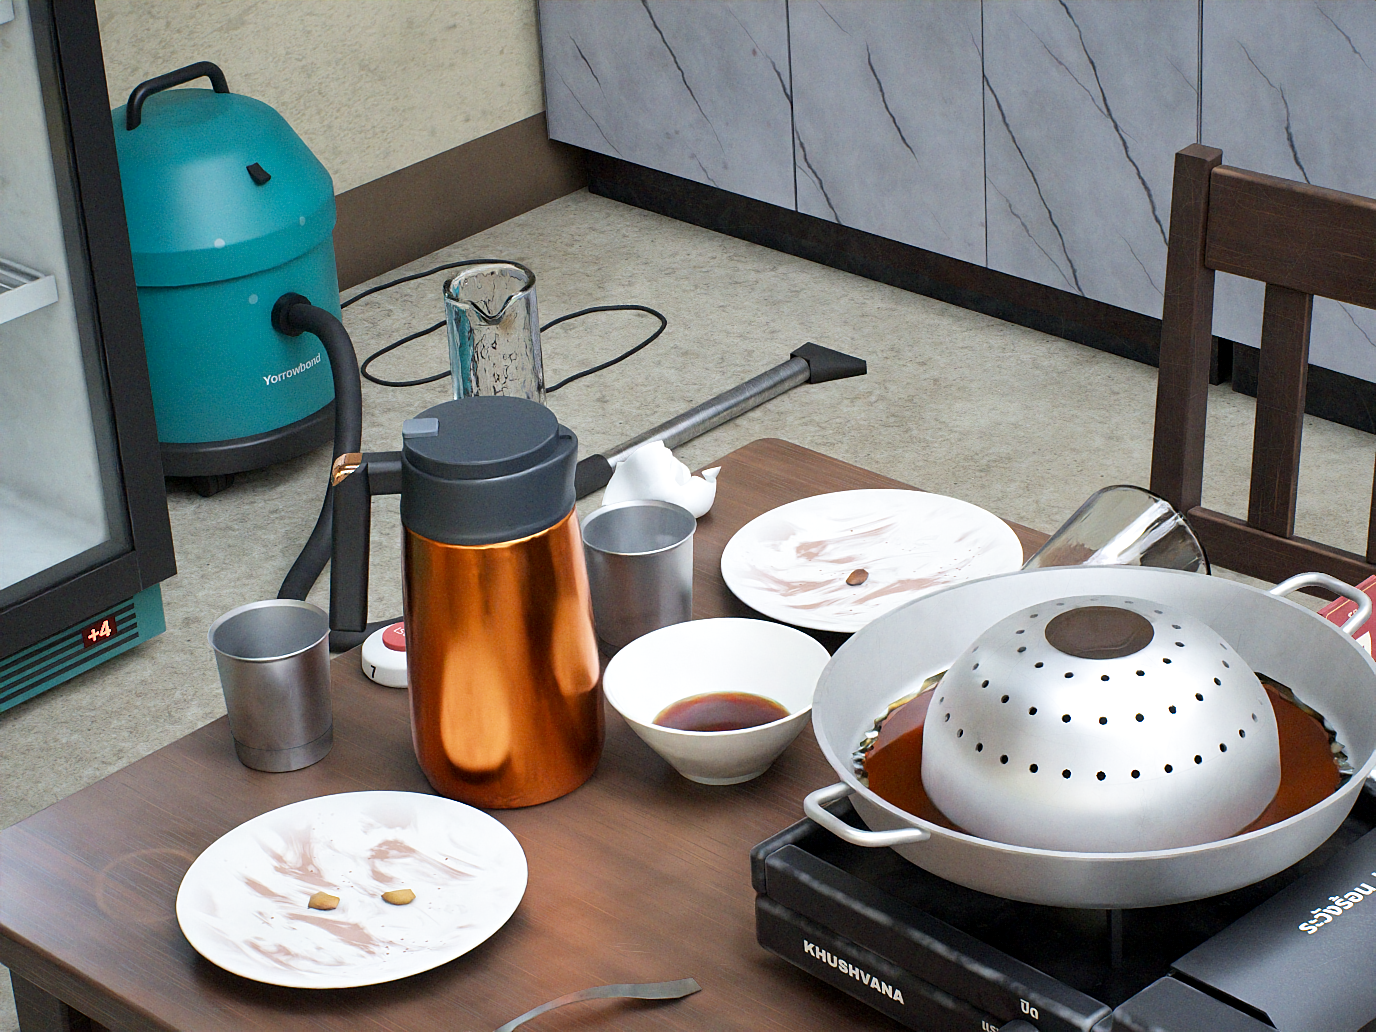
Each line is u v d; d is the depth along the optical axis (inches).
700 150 183.09
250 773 81.91
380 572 154.37
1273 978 65.53
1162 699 68.24
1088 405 165.69
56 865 78.72
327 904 75.96
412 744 82.68
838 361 169.49
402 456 77.46
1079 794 67.76
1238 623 74.83
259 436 159.92
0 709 142.32
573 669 78.80
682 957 73.91
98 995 74.35
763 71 177.41
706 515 92.69
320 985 72.37
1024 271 169.64
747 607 87.89
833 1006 71.96
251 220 155.75
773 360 172.55
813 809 67.32
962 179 170.27
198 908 75.58
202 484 161.81
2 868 78.74
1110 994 67.88
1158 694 68.30
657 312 178.20
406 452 77.09
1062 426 163.77
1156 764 67.79
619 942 74.57
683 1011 72.12
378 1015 72.64
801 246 183.82
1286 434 101.48
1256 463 102.51
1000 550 88.55
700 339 175.41
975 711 69.36
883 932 69.50
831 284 180.80
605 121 187.65
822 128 175.91
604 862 77.48
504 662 77.79
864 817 69.46
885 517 91.01
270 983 72.65
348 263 183.59
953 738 69.62
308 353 160.43
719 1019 71.78
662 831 78.51
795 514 90.99
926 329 174.87
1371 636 81.49
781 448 96.14
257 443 159.71
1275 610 74.17
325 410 162.12
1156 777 67.74
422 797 78.97
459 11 184.35
